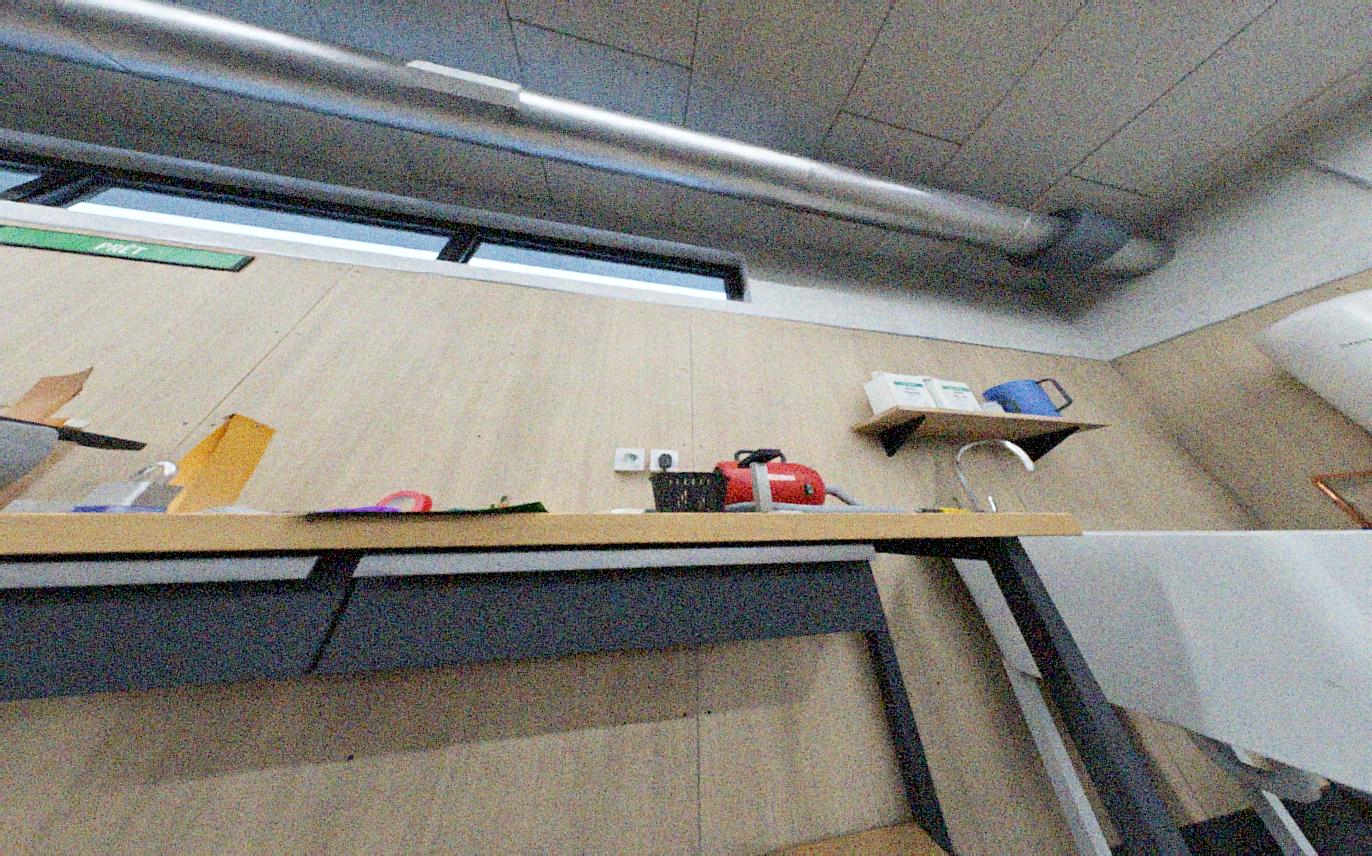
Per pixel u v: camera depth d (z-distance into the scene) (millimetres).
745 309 1340
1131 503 1171
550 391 939
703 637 337
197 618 272
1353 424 1122
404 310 992
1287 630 374
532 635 310
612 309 1180
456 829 489
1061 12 951
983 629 815
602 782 545
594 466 843
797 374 1189
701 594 359
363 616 294
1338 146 1188
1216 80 1100
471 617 309
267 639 274
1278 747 378
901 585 834
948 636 788
